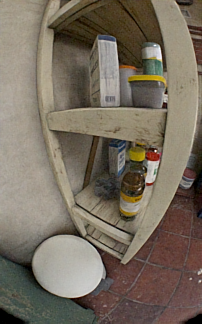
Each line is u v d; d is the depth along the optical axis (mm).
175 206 826
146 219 181
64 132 371
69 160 420
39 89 224
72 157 431
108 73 204
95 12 116
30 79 212
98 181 540
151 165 455
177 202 863
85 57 338
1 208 198
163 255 446
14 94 191
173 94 90
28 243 272
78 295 114
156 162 446
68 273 177
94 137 510
